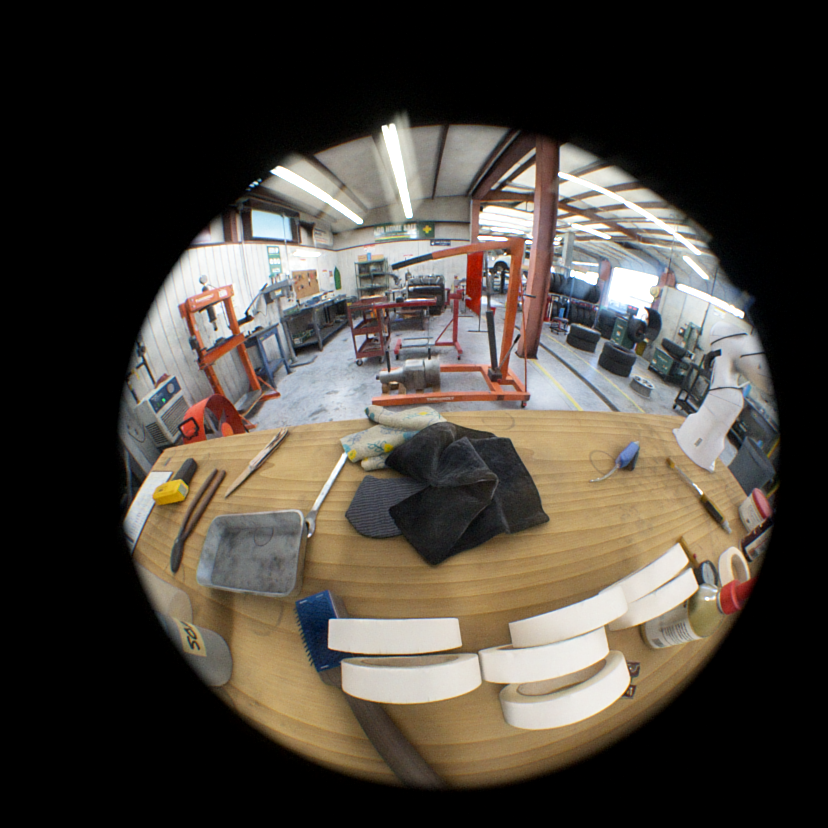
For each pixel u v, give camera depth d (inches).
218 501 11.13
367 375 104.28
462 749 3.70
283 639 6.34
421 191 128.42
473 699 5.46
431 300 64.00
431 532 10.68
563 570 9.40
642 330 156.14
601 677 3.17
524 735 3.97
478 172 93.85
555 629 4.67
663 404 101.30
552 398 91.08
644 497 12.23
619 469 14.19
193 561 7.50
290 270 109.99
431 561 9.67
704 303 81.33
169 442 35.25
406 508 11.26
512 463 13.97
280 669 5.23
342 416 79.02
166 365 36.00
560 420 18.29
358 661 4.63
